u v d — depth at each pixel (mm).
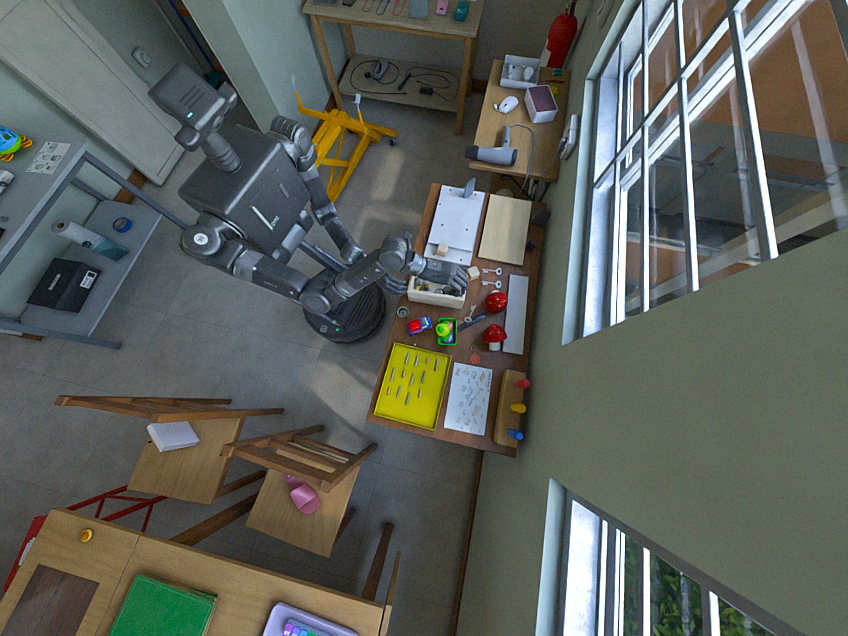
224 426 1364
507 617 875
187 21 2427
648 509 457
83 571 949
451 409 1106
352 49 2491
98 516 1507
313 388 1853
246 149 790
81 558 960
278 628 899
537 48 2260
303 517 1249
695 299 456
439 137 2492
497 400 1116
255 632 899
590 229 1008
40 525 1246
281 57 1862
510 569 930
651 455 474
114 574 946
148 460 1322
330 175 2374
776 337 334
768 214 430
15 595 931
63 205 1930
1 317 1711
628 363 581
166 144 2312
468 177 2360
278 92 1903
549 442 853
